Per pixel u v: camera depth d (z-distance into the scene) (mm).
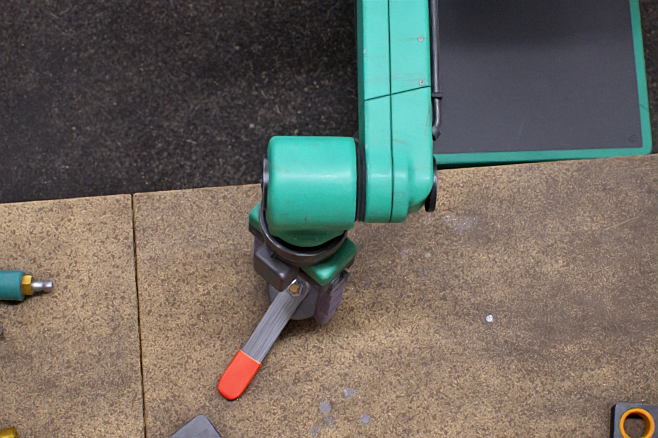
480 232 1267
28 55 2217
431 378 1239
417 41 1028
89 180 2175
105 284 1253
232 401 1233
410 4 1035
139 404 1231
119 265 1257
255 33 2228
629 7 1987
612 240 1267
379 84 1018
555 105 1955
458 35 1974
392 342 1245
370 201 1000
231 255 1260
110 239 1261
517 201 1273
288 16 2235
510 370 1241
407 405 1234
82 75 2211
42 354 1239
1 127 2192
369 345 1244
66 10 2233
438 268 1259
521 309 1253
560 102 1956
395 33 1028
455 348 1245
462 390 1237
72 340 1242
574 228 1268
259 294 1253
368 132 1009
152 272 1256
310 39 2227
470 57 1968
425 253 1262
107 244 1260
